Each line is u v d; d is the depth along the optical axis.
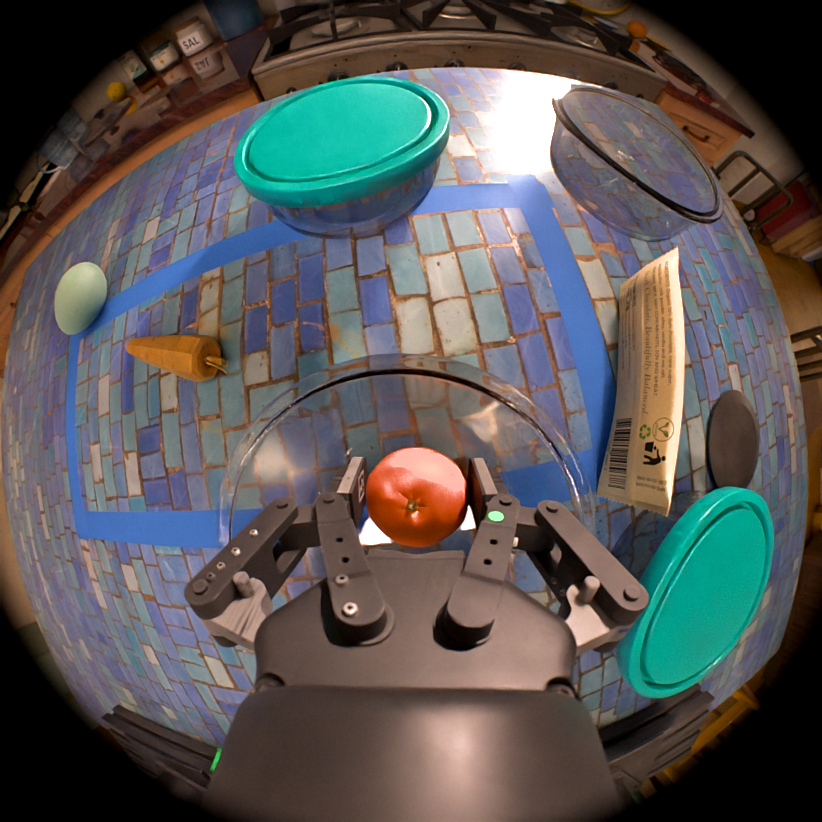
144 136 0.261
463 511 0.137
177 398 0.183
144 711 0.145
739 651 0.137
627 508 0.167
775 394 0.170
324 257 0.191
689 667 0.092
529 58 0.296
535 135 0.204
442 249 0.189
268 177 0.133
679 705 0.122
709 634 0.094
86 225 0.219
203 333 0.188
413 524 0.130
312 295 0.188
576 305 0.183
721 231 0.191
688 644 0.095
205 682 0.156
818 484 0.935
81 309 0.162
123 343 0.191
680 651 0.095
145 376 0.186
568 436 0.174
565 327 0.181
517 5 0.314
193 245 0.198
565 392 0.177
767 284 0.184
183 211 0.205
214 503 0.174
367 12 0.244
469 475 0.152
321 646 0.053
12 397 0.195
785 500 0.157
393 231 0.192
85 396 0.187
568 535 0.089
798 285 1.122
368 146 0.130
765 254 1.152
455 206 0.193
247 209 0.200
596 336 0.180
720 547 0.101
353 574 0.070
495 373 0.179
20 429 0.188
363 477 0.144
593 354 0.179
